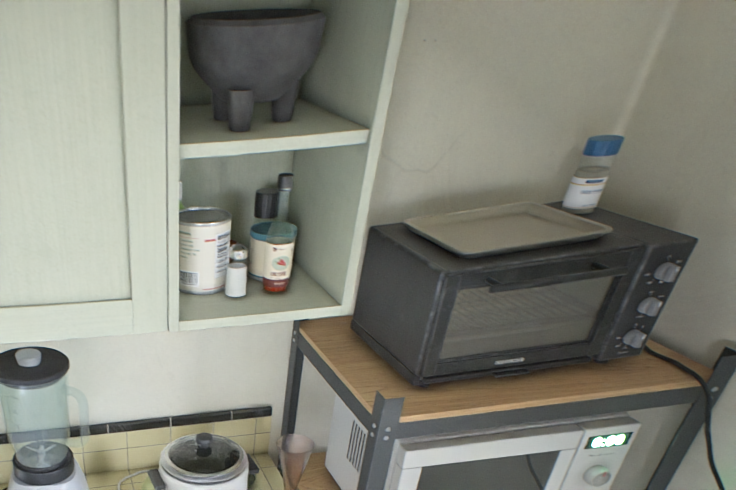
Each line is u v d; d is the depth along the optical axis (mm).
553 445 1372
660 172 1421
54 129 985
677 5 1389
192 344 1568
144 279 1114
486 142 1453
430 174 1464
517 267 1166
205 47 1030
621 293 1238
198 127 1123
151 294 1130
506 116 1434
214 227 1202
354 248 1156
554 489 1441
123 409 1630
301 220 1352
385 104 1046
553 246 1223
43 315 1117
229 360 1609
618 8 1378
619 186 1504
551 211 1332
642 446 1498
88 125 990
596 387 1279
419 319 1230
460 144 1444
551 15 1357
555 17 1361
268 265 1234
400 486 1361
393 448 1360
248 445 1743
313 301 1228
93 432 1629
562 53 1396
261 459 1744
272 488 1642
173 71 969
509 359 1267
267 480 1669
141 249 1087
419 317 1229
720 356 1305
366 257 1389
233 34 1000
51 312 1116
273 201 1323
